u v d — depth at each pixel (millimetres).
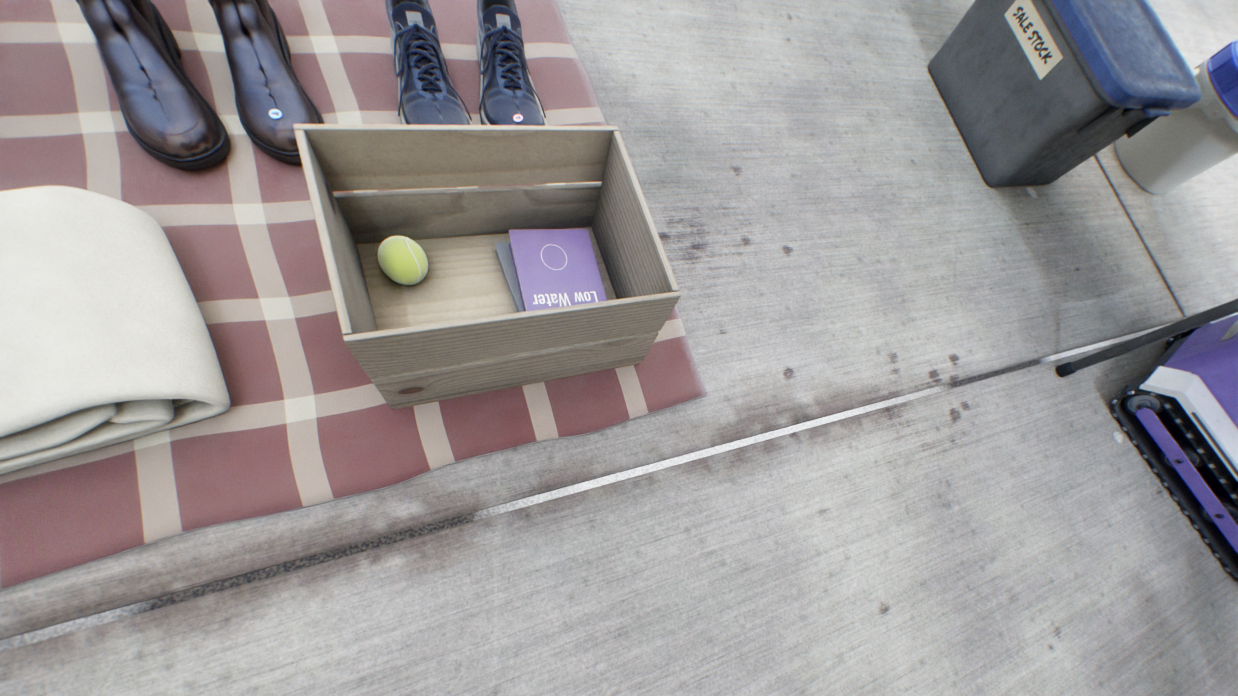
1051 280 1176
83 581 501
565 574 649
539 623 623
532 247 686
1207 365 998
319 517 580
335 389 617
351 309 480
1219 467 1015
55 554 491
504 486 655
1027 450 990
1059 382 1081
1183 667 963
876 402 901
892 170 1098
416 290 669
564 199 704
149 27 595
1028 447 994
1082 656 890
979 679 807
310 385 609
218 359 586
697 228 878
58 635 487
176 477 539
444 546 613
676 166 902
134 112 586
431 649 579
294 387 603
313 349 621
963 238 1113
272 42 631
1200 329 1133
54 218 484
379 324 641
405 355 506
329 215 504
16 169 574
